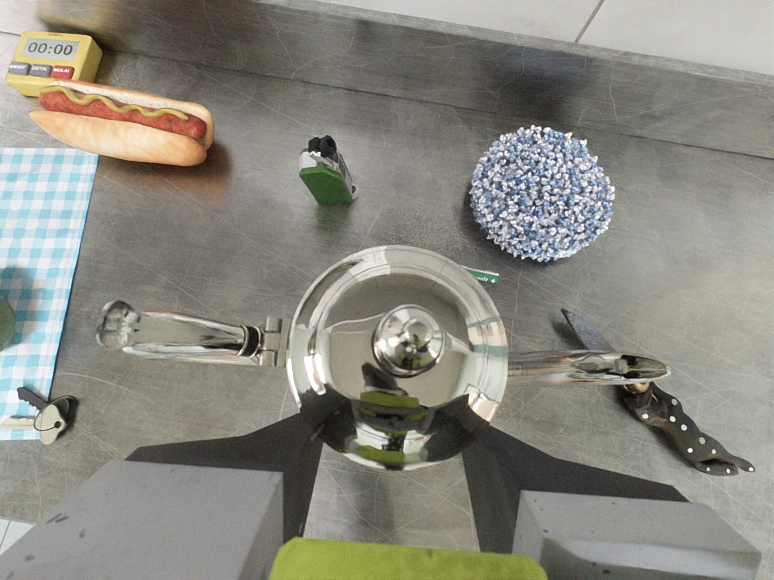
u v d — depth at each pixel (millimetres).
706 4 271
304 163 294
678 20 285
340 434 104
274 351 115
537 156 332
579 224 323
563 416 305
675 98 327
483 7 299
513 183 324
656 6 278
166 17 333
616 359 120
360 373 97
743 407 312
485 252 339
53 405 285
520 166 331
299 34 327
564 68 317
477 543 279
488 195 320
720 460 292
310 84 380
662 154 374
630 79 316
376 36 317
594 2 282
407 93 372
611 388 312
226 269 327
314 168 291
